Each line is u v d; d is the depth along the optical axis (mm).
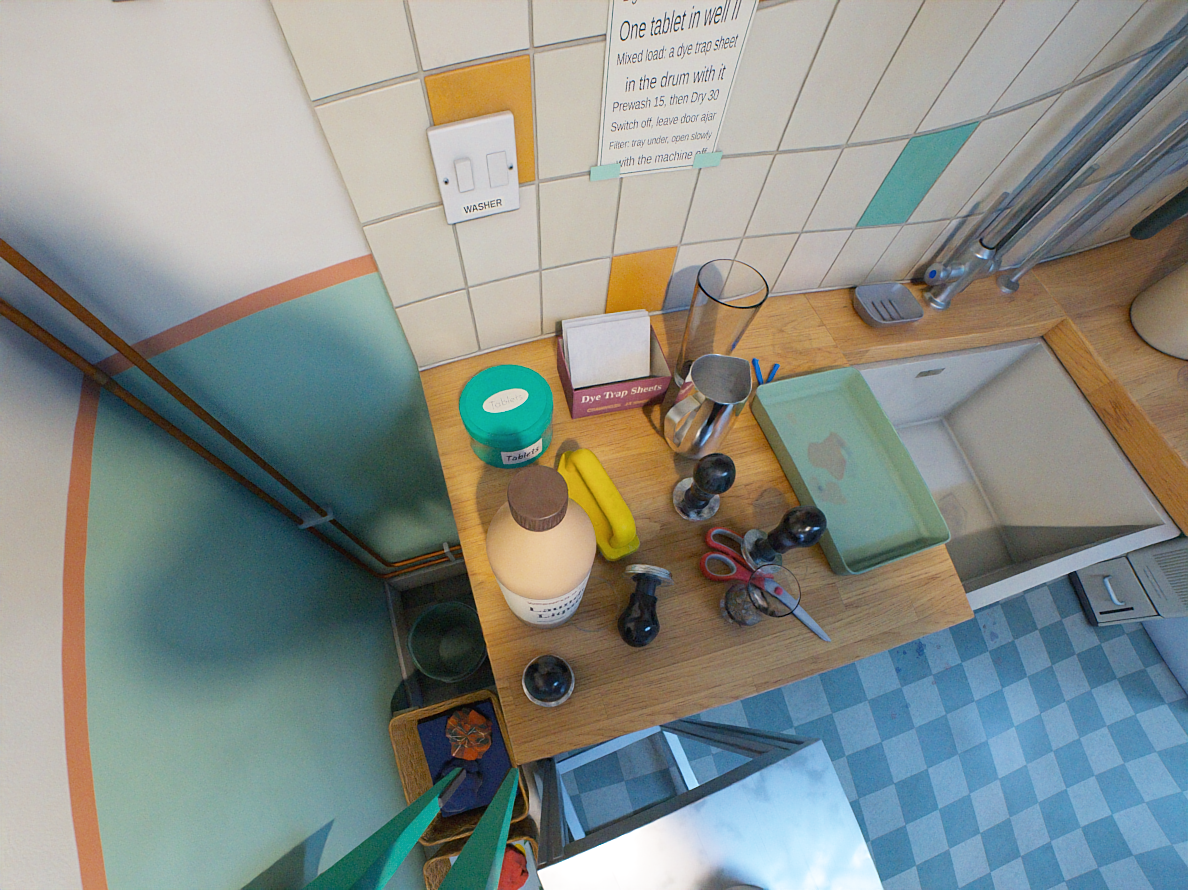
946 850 1157
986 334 536
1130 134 415
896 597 458
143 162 258
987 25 297
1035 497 647
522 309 503
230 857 446
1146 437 493
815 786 470
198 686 479
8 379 307
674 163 353
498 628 478
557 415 530
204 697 484
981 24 294
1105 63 348
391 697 1126
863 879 443
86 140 240
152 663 419
